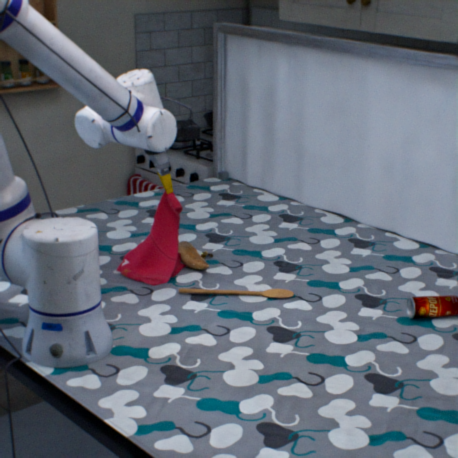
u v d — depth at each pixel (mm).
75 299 1879
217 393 1816
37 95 3554
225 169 3342
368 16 3229
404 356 1990
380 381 1879
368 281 2402
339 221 2880
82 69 1843
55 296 1865
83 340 1911
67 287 1862
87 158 3801
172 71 3966
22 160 3593
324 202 2985
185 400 1787
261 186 3217
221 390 1828
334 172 2924
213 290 2282
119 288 2320
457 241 2608
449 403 1798
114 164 3905
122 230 2752
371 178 2790
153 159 2306
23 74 3424
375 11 3200
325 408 1769
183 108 4069
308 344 2036
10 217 1922
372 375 1903
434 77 2531
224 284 2361
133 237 2693
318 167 2962
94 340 1928
